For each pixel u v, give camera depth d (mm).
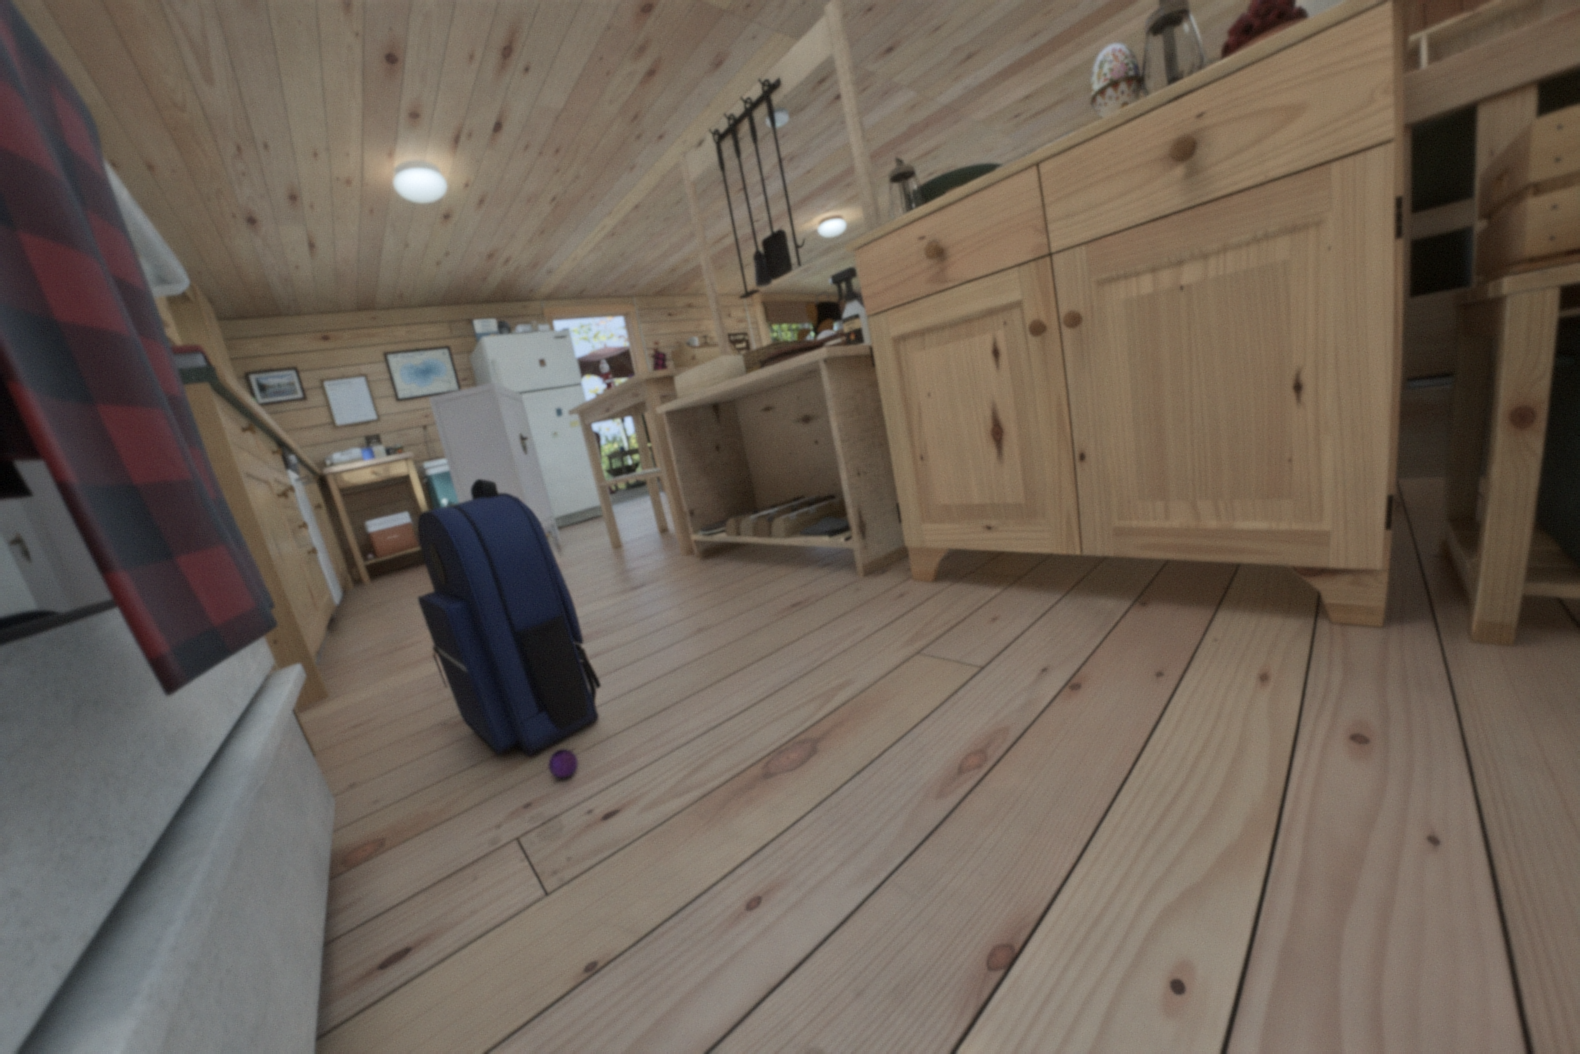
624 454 8248
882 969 402
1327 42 540
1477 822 384
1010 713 709
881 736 728
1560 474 607
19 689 206
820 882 503
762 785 675
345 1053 399
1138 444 847
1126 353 819
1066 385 912
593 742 865
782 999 394
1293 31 556
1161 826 469
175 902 225
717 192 3571
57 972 173
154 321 304
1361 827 410
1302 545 711
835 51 1357
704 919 485
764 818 612
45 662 228
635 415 2868
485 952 483
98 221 270
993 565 1325
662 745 818
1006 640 920
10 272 170
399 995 448
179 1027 226
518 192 2965
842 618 1196
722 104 2563
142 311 294
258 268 2974
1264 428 709
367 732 1072
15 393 154
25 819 185
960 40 2355
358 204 2640
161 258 454
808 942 440
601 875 565
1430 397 832
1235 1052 291
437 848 654
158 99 1660
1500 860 351
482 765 851
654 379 2107
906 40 2302
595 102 2334
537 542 849
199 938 222
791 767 701
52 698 225
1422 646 616
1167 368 781
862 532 1449
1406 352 844
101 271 210
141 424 213
